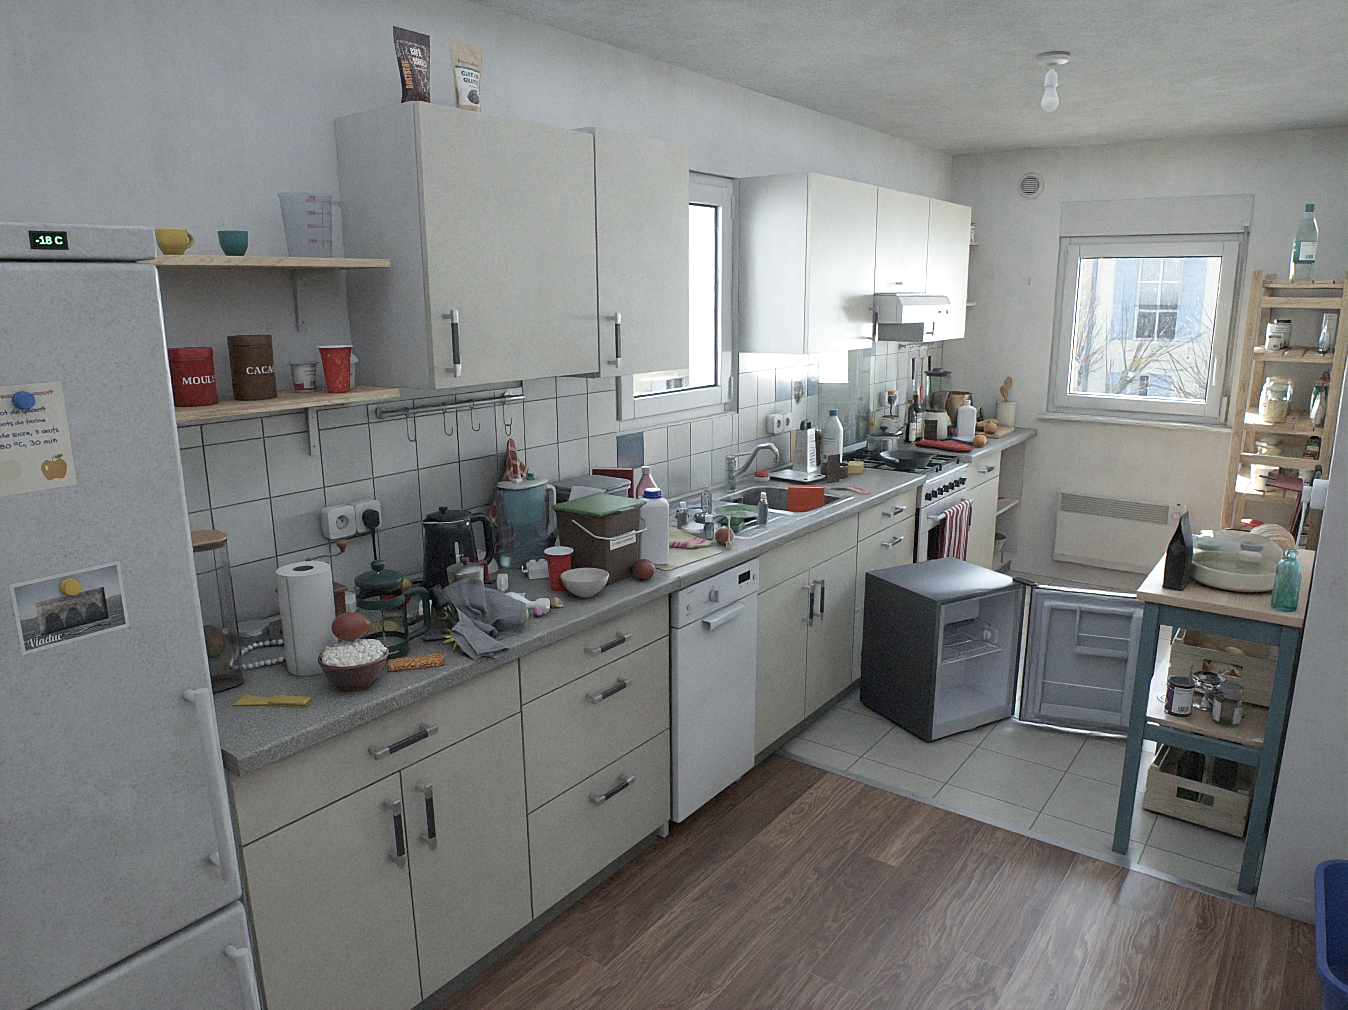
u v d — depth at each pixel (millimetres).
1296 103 3776
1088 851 2800
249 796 1667
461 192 2175
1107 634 3451
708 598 2774
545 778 2330
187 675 1453
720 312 3709
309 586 1906
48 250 1218
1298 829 2428
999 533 5577
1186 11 2567
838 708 3812
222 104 2012
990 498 4995
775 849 2841
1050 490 5452
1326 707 2337
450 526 2396
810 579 3375
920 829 2939
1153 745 3462
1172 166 4743
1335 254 4391
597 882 2661
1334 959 2284
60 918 1337
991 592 3490
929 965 2333
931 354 5536
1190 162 4690
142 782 1415
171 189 1952
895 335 4656
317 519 2344
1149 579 2697
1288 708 3749
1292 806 2427
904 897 2604
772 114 3804
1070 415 5260
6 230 1174
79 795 1340
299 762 1744
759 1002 2216
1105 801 3083
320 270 2129
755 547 2944
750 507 3412
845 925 2490
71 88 1768
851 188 3752
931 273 4548
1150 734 2679
